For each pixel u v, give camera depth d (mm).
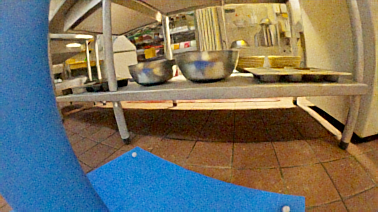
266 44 1837
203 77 422
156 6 728
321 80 305
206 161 429
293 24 654
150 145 563
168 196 283
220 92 362
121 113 547
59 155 79
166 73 527
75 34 1038
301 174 263
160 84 559
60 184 68
